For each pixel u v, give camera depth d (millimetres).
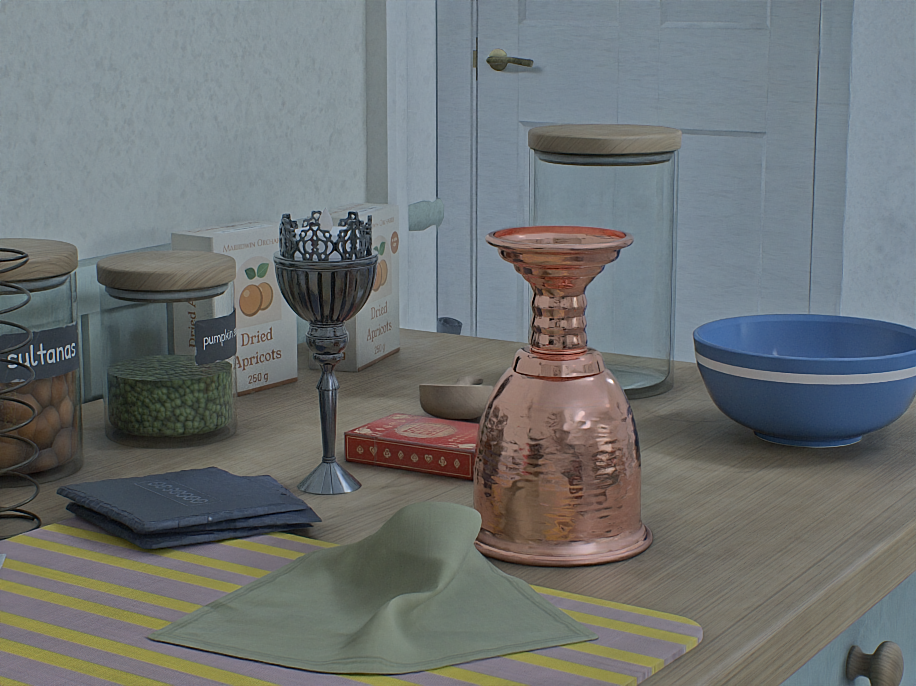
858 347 1235
